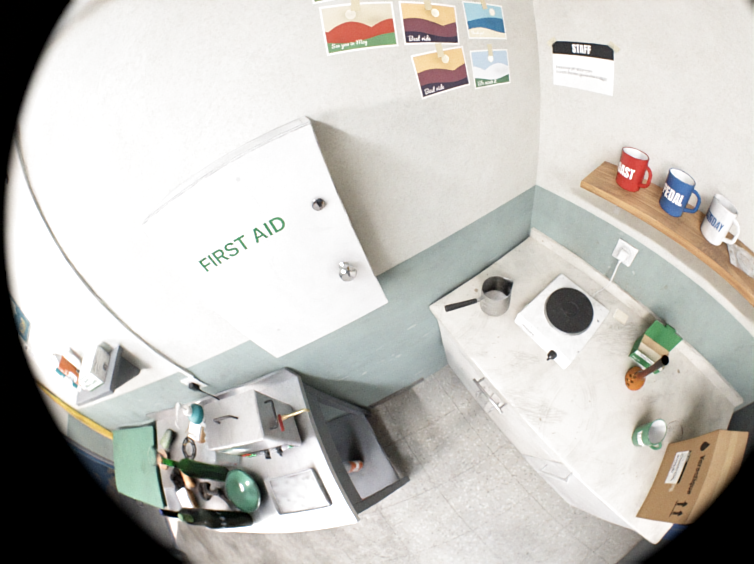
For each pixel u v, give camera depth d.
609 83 0.414
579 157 0.636
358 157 0.475
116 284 0.238
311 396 0.714
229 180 0.247
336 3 0.287
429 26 0.389
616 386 0.421
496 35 0.466
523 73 0.572
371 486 0.705
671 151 0.332
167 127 0.236
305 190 0.314
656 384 0.347
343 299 0.452
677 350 0.379
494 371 0.607
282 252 0.338
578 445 0.336
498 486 0.687
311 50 0.319
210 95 0.263
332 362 0.779
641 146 0.416
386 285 0.709
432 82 0.465
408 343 0.975
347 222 0.375
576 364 0.536
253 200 0.278
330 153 0.440
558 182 0.766
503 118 0.621
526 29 0.493
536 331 0.625
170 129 0.242
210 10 0.176
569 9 0.371
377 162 0.503
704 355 0.263
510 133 0.665
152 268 0.304
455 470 0.835
